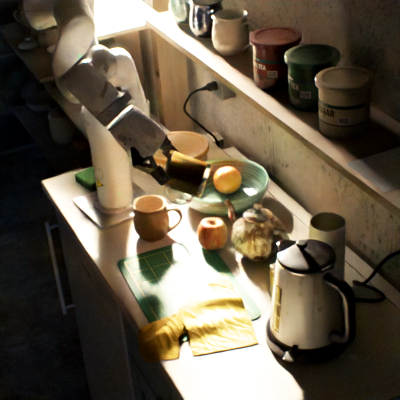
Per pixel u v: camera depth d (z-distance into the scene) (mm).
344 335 1750
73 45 1967
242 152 2639
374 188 1583
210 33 2252
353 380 1757
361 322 1908
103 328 2396
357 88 1686
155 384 2010
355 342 1854
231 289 2032
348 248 2149
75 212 2385
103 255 2199
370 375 1766
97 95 1799
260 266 2111
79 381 3112
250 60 2133
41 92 3988
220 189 2366
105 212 2347
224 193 2379
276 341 1839
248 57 2150
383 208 1983
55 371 3166
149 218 2187
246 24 2120
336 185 2156
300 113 1865
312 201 2302
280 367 1805
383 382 1746
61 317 3431
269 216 2093
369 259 2110
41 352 3261
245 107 2524
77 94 1806
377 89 1867
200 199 2375
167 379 1828
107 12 2652
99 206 2366
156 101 3249
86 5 1994
